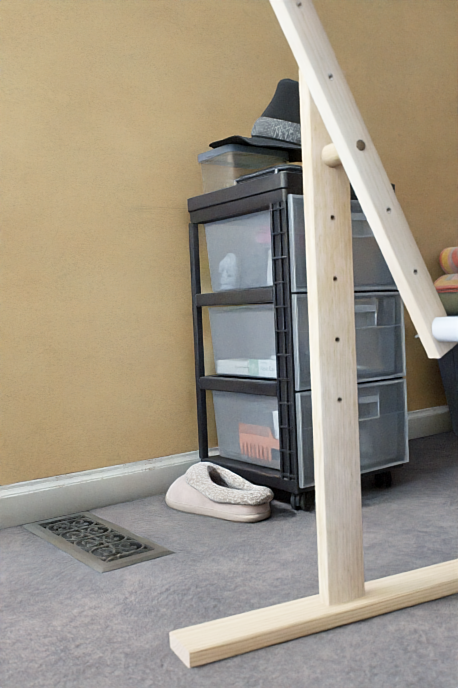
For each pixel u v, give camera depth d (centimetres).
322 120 87.7
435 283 208.5
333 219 89.1
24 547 124.9
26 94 140.7
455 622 87.9
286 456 137.2
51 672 79.8
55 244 144.7
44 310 143.4
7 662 82.6
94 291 150.1
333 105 81.2
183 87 163.1
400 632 85.8
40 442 143.2
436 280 210.1
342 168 89.3
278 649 82.9
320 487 89.5
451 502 141.4
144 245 157.3
